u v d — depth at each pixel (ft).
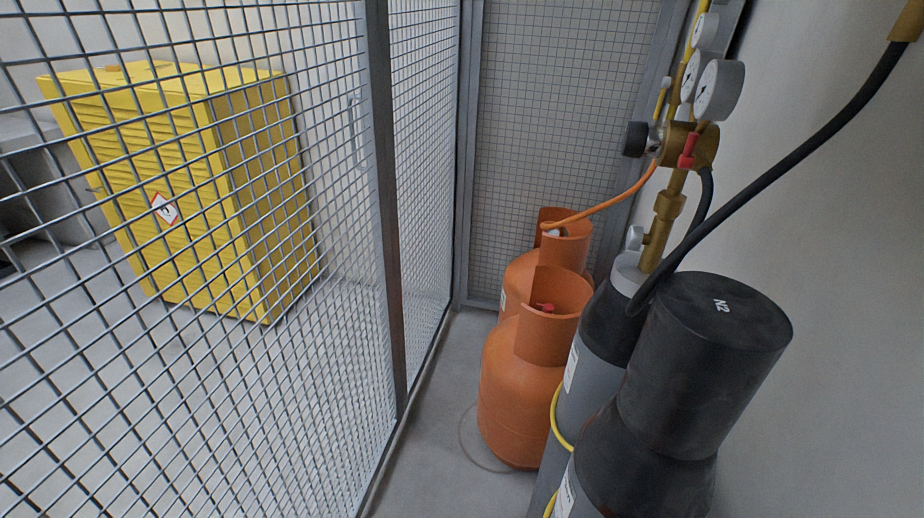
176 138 1.214
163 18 1.122
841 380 1.189
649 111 3.867
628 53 3.701
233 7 1.332
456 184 4.776
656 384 1.103
